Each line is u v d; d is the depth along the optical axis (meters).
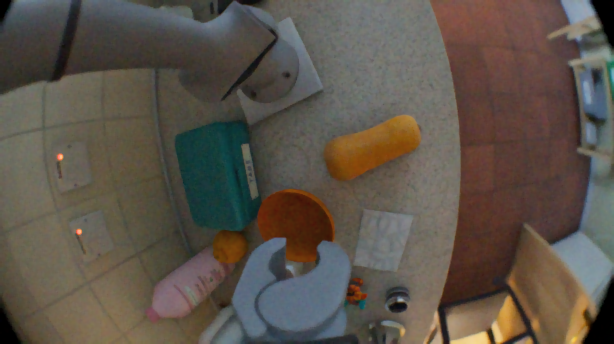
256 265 0.133
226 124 0.284
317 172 0.312
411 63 0.233
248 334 0.074
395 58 0.239
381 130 0.229
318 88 0.276
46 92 0.138
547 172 0.677
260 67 0.222
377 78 0.255
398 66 0.241
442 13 0.792
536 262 0.557
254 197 0.330
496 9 0.611
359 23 0.243
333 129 0.291
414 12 0.211
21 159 0.094
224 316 0.341
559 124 0.565
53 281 0.115
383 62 0.247
